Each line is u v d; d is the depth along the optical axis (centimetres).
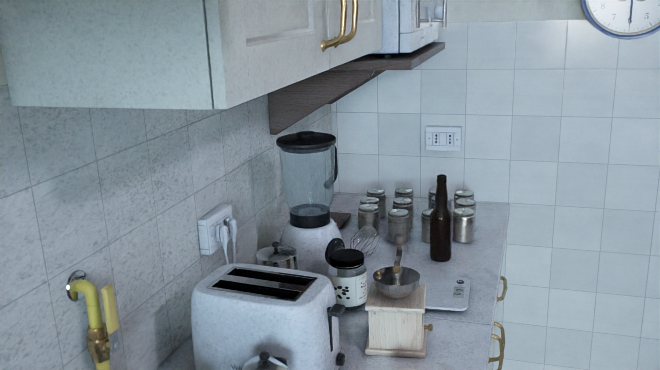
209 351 118.3
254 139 166.9
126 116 114.1
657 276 209.3
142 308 122.2
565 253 216.5
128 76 81.6
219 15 75.6
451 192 222.8
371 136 226.1
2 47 86.4
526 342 230.0
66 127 99.7
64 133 99.3
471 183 219.7
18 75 86.9
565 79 201.0
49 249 97.6
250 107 163.5
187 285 137.9
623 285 213.5
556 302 222.3
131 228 117.4
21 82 87.1
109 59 81.7
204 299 116.1
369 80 213.6
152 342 126.1
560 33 197.6
